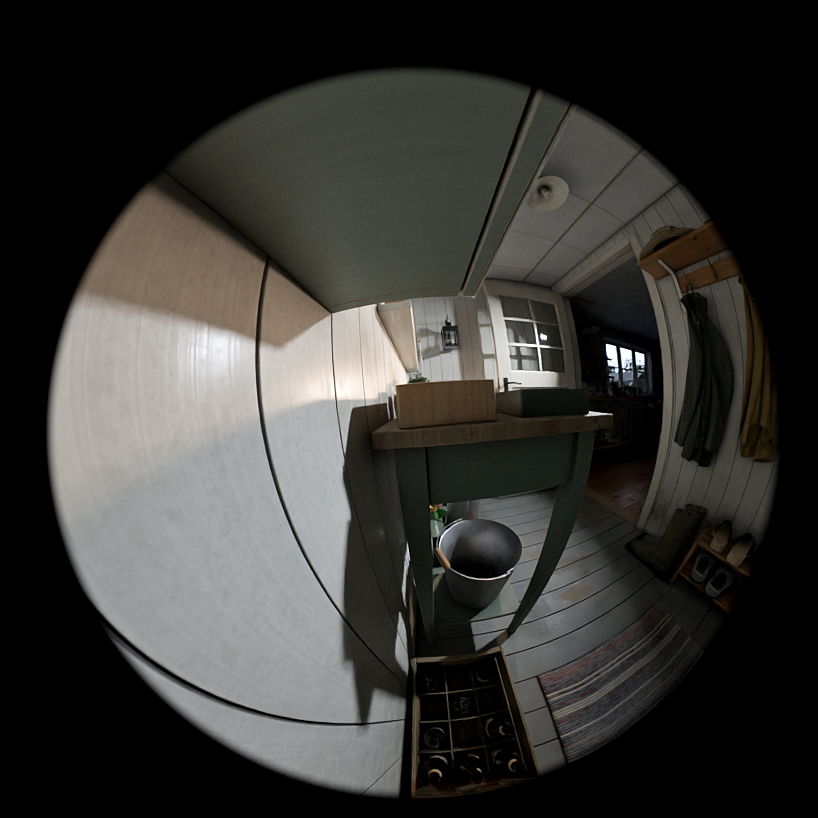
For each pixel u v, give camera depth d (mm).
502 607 402
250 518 58
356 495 195
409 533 283
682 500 289
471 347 1370
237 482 55
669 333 304
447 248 80
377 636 154
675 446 372
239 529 50
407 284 121
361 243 70
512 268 1038
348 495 174
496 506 1336
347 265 88
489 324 1322
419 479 263
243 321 55
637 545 437
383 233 65
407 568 485
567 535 278
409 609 414
